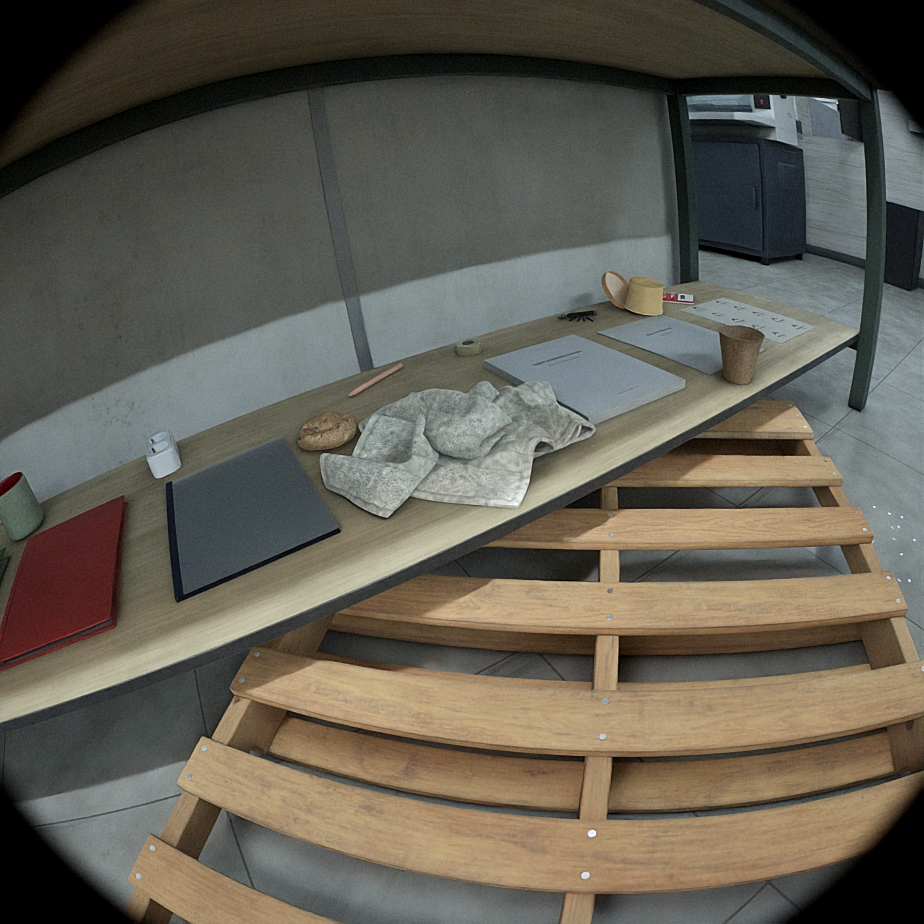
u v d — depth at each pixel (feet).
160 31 1.093
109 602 1.549
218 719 1.855
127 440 2.871
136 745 1.691
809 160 8.241
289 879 1.221
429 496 1.967
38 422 2.460
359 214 3.058
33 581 1.678
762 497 2.639
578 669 1.937
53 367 2.403
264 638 1.494
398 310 3.496
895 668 1.160
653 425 2.223
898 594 1.413
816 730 1.107
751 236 8.010
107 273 2.385
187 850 1.100
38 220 1.964
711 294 4.042
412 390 2.901
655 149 3.921
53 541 1.947
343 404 2.876
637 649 1.907
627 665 1.906
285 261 2.962
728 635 1.852
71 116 1.470
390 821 1.153
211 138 2.351
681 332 3.214
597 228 4.002
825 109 11.194
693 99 7.793
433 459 2.057
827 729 1.093
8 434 2.348
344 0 1.390
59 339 2.362
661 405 2.375
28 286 2.101
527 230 3.703
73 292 2.303
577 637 2.017
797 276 7.336
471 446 2.053
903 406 3.221
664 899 1.024
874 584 1.501
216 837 1.346
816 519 1.901
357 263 3.205
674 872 0.881
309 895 1.169
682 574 2.278
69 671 1.300
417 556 1.703
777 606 1.571
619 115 3.592
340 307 3.282
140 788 1.493
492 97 3.062
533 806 1.403
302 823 1.146
